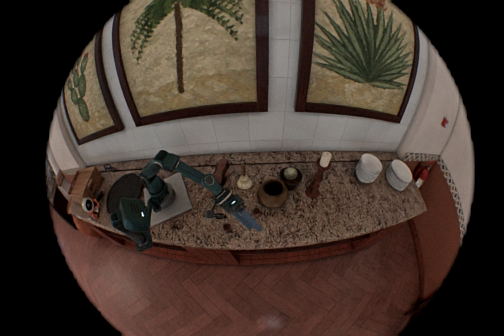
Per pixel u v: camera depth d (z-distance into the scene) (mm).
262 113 870
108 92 584
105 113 684
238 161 1027
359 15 376
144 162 1039
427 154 984
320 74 672
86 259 1037
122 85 575
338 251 1350
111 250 1305
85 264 964
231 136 981
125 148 966
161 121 806
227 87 721
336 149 1089
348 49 548
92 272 947
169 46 509
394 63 536
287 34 540
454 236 534
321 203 828
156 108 755
